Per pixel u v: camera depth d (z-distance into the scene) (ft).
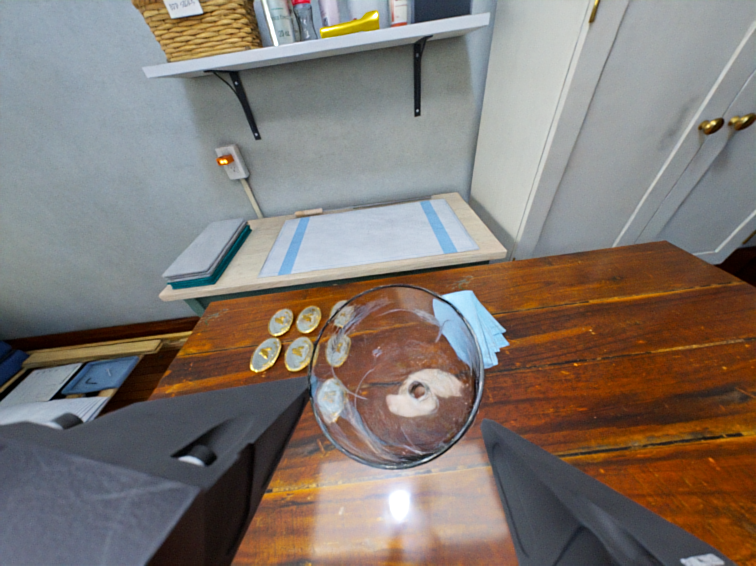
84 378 4.161
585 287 1.898
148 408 0.185
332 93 2.824
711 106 1.806
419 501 1.075
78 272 4.232
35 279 4.274
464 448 1.202
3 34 2.371
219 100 2.804
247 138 3.068
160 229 3.801
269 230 3.339
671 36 1.555
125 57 2.526
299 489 1.155
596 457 1.118
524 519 0.223
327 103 2.883
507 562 0.917
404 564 0.943
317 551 0.996
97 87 2.666
